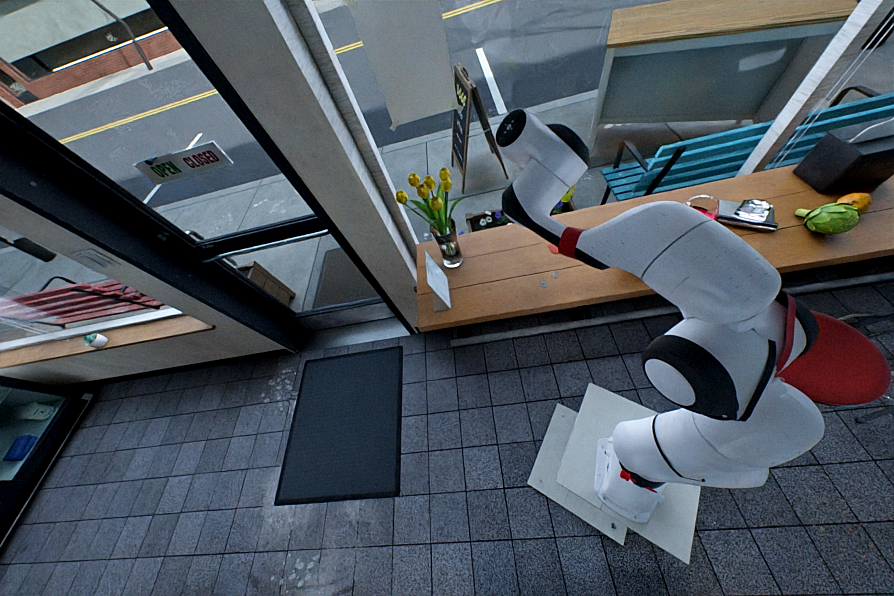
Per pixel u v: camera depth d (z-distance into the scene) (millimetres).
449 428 1691
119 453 2098
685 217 359
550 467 1470
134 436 2149
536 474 1468
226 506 1732
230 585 1513
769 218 954
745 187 1049
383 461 1669
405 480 1596
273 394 2079
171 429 2110
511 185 556
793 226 930
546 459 1493
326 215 1132
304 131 868
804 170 999
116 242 1215
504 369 1806
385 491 1585
